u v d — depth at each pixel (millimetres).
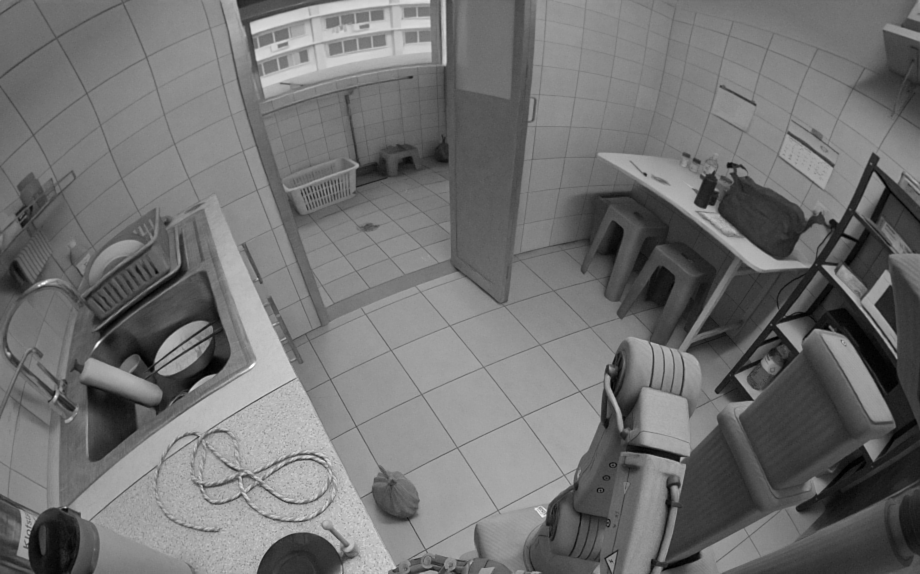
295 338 1665
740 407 392
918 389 101
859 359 228
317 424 565
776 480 358
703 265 1244
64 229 449
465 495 1479
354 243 1837
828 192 513
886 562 183
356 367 1616
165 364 734
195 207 782
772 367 1265
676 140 999
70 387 614
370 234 1856
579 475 468
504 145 912
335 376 1608
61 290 340
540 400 1571
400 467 1505
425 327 1664
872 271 642
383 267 1774
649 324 1688
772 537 1446
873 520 190
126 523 535
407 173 2065
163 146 457
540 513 688
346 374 1608
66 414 566
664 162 1077
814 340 238
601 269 1781
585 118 986
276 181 894
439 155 2030
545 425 1545
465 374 1601
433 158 2136
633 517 309
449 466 1505
